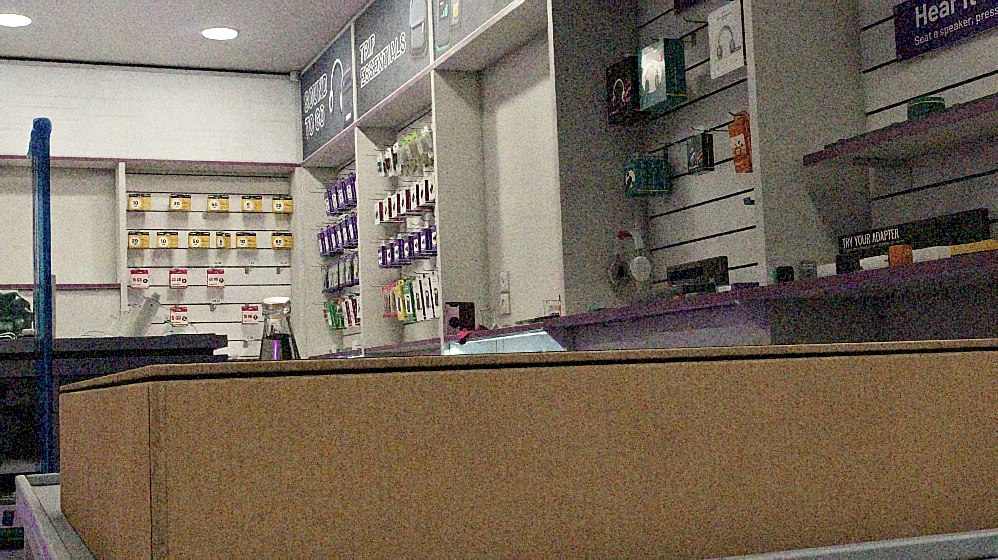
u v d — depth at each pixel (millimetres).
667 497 627
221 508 544
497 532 591
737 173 3929
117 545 673
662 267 4366
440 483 583
